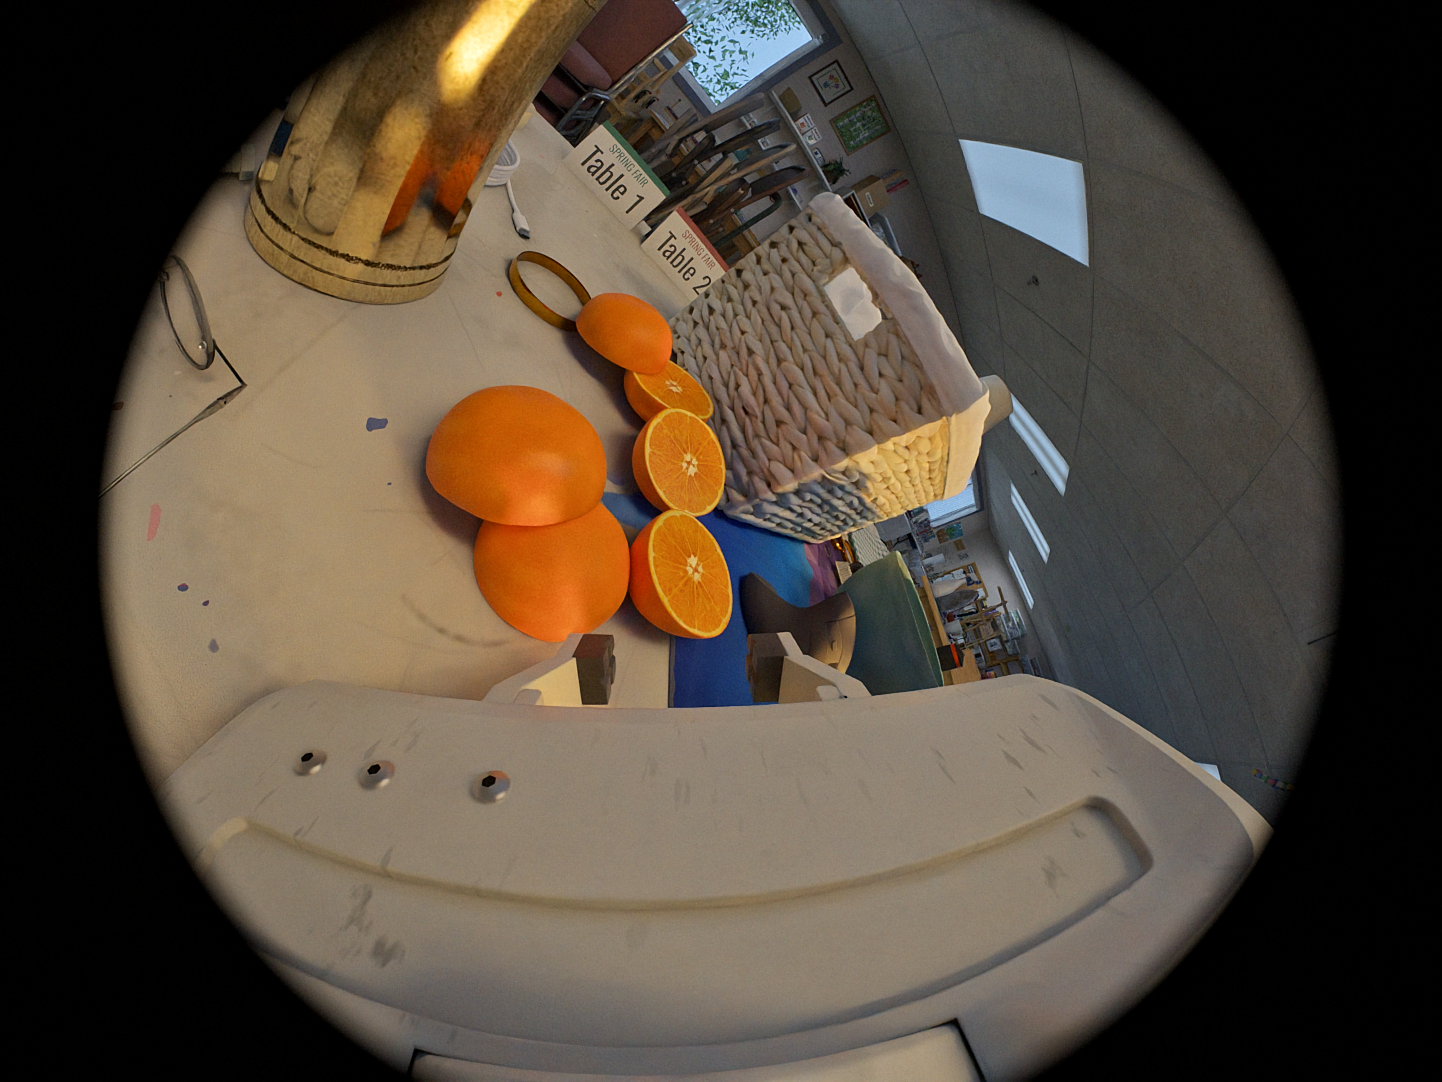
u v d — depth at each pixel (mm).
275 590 68
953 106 1273
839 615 247
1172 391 1052
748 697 236
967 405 187
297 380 84
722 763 55
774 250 282
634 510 213
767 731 62
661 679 181
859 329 410
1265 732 745
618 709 67
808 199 2585
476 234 173
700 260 433
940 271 3049
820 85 1789
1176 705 1582
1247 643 892
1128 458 1613
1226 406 771
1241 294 508
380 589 94
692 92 1850
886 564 334
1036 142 975
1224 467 881
